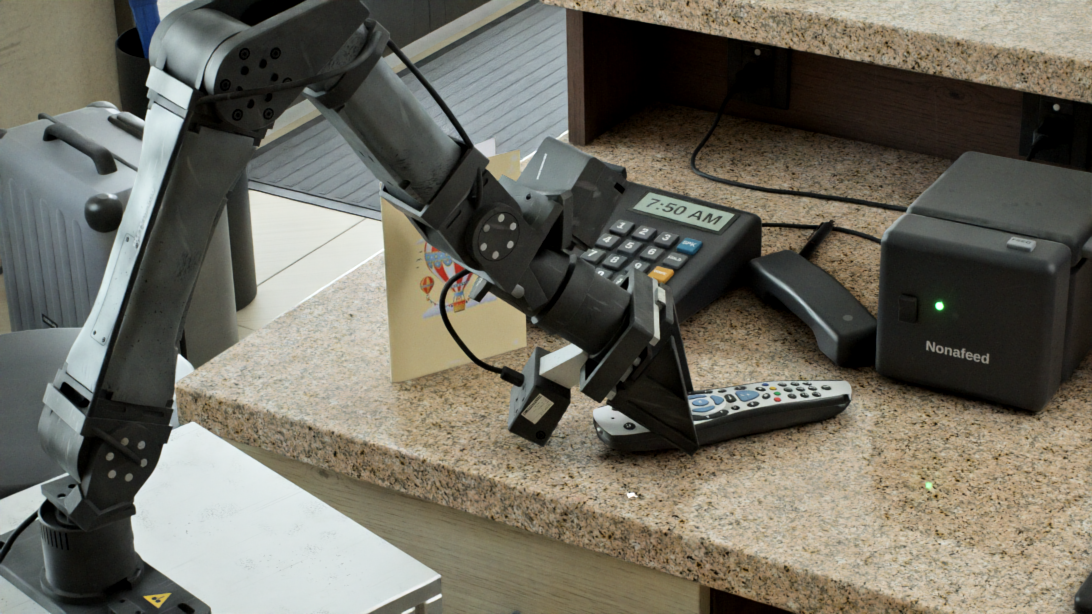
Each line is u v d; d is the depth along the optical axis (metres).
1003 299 1.813
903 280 1.850
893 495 1.746
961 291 1.829
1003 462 1.786
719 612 1.792
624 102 2.416
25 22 4.244
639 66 2.427
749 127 2.402
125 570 1.589
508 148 4.700
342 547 1.656
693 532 1.704
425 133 1.621
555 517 1.761
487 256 1.681
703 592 1.762
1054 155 2.256
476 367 1.940
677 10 2.217
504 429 1.846
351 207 4.460
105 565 1.575
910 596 1.624
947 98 2.297
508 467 1.792
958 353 1.852
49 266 3.344
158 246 1.519
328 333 2.000
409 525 1.890
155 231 1.518
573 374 1.788
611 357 1.739
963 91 2.285
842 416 1.855
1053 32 2.085
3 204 3.412
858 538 1.693
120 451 1.534
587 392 1.753
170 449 1.785
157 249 1.519
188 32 1.513
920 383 1.883
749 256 2.062
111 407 1.537
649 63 2.444
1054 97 2.229
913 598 1.622
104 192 3.215
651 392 1.769
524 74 5.073
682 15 2.216
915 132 2.331
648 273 2.009
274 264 4.247
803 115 2.391
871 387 1.897
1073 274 1.839
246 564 1.638
